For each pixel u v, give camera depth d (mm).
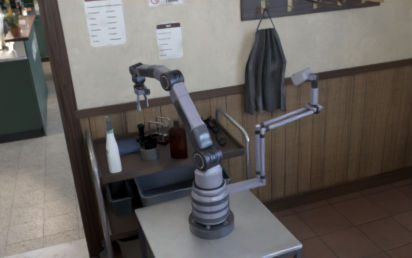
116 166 2174
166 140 2484
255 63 2711
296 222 3118
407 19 3026
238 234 1869
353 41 2948
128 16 2414
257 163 1893
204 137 1778
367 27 2944
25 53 4517
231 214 1932
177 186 2701
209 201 1798
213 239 1845
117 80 2522
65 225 3245
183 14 2509
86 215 2754
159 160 2294
